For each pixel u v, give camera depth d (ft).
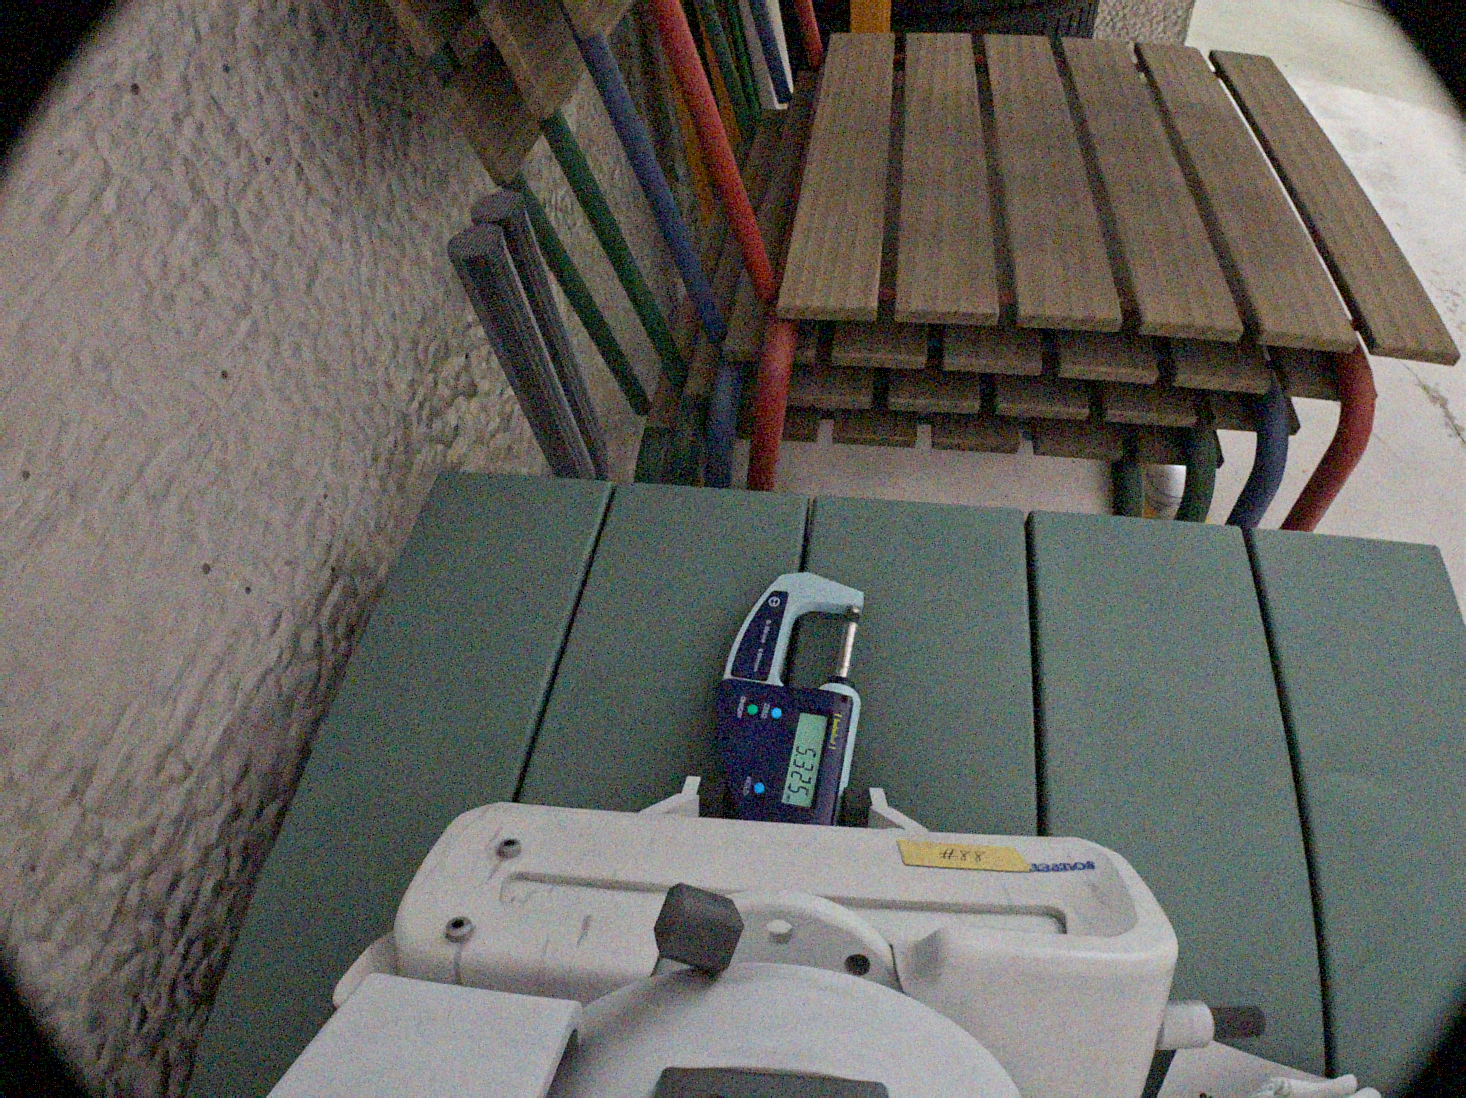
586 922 0.556
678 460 1.663
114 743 0.953
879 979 0.520
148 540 1.001
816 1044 0.319
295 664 1.327
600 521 1.206
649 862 0.645
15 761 0.797
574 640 1.082
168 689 1.049
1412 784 0.843
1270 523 3.114
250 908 0.904
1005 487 3.353
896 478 3.440
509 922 0.549
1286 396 1.338
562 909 0.585
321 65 1.205
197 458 1.078
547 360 1.179
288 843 0.949
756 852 0.667
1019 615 1.035
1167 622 1.006
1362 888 0.788
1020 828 0.879
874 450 3.546
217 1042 0.810
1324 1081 0.677
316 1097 0.272
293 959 0.864
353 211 1.356
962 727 0.956
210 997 1.122
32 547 0.822
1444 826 0.808
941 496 3.359
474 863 0.628
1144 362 1.373
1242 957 0.769
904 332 1.475
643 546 1.163
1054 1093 0.496
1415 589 0.989
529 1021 0.330
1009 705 0.965
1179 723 0.927
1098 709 0.950
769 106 2.606
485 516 1.228
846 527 1.146
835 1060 0.311
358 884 0.912
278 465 1.251
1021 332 1.446
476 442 1.909
